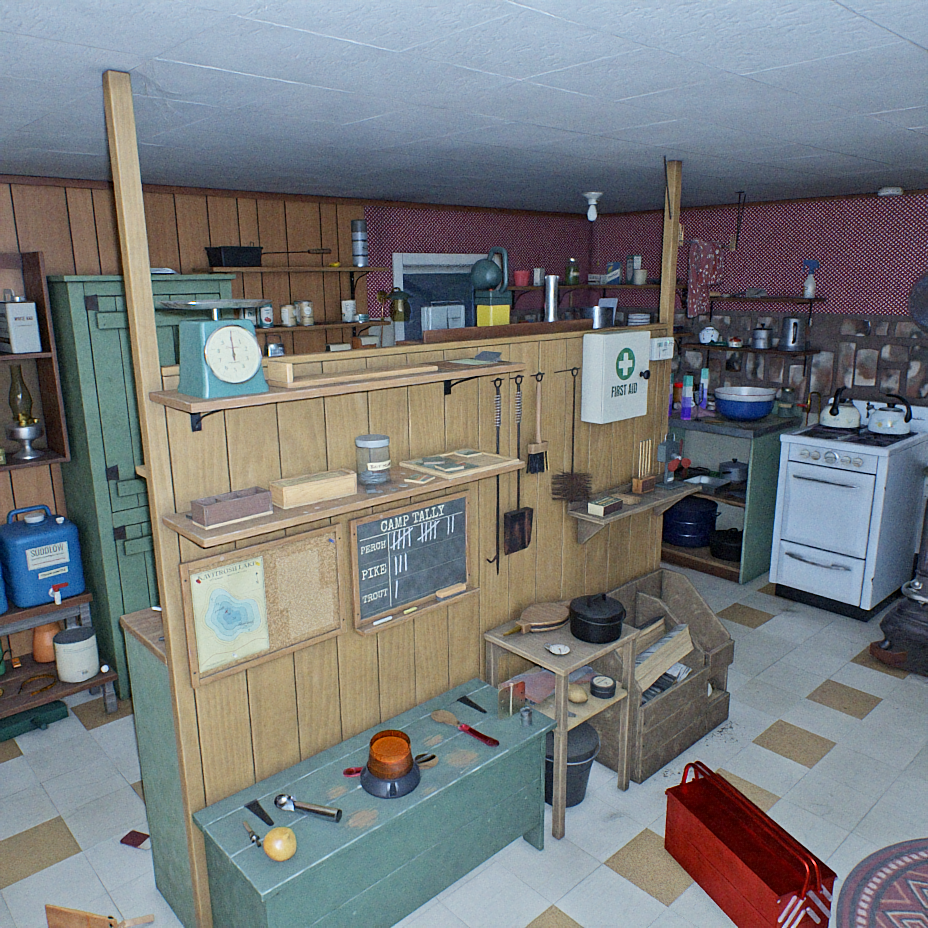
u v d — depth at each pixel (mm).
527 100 1827
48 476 3327
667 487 2971
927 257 3961
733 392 4652
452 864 2125
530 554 2639
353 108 1896
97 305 2941
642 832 2475
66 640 3081
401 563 2233
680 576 3133
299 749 2120
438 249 4560
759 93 1778
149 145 2397
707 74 1602
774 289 4572
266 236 3815
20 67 1498
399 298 4182
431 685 2419
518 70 1557
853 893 2219
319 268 3792
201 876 1968
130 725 3093
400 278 4391
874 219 4113
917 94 1804
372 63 1495
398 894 1998
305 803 1906
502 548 2535
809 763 2812
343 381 1797
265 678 1998
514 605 2628
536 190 3816
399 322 4439
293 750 2098
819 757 2846
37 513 3187
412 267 4559
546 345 2511
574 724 2398
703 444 5095
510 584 2595
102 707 3224
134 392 3092
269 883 1692
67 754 2909
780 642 3730
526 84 1671
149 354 1657
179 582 1792
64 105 1832
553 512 2683
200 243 3600
